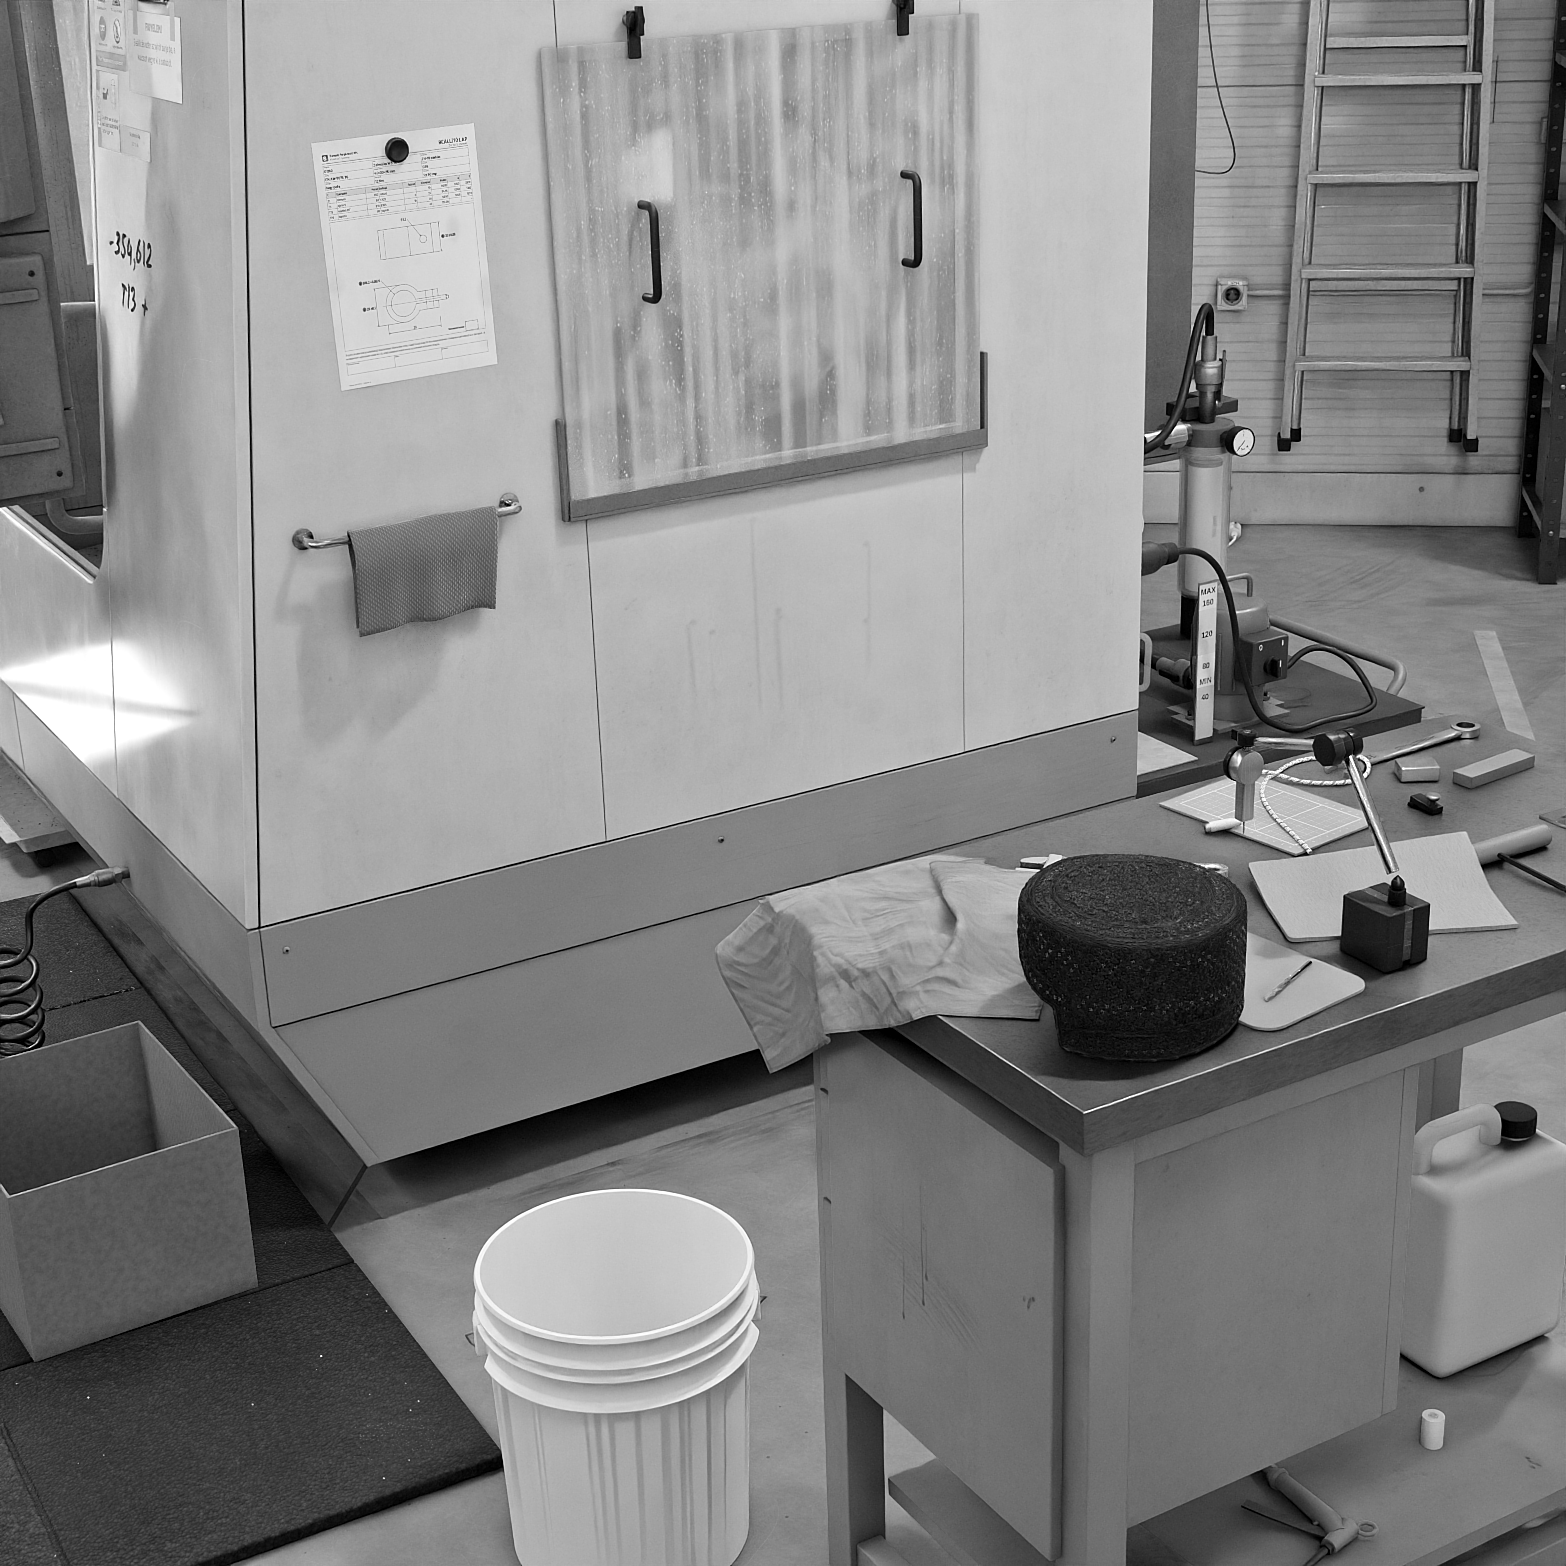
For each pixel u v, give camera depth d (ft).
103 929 14.570
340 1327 10.499
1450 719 9.020
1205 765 13.451
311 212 9.717
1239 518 21.901
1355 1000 6.942
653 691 11.178
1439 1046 7.223
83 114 22.205
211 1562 9.132
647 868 11.446
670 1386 8.567
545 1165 11.841
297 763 10.385
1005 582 12.021
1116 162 11.620
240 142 9.493
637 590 10.979
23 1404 10.056
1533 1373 8.815
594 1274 9.422
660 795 11.363
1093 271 11.739
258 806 10.361
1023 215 11.440
